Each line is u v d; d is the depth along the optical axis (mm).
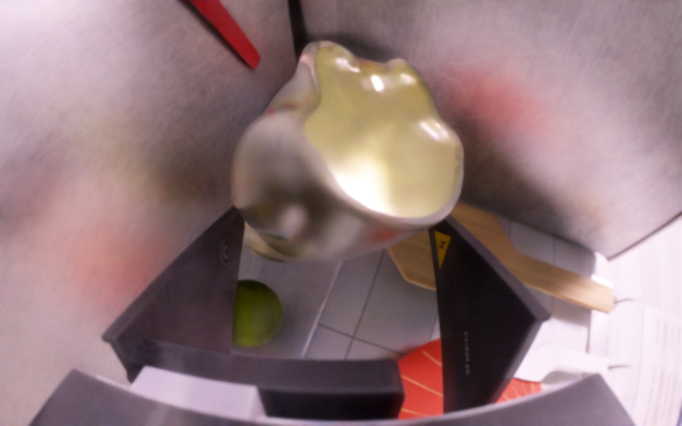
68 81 73
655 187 168
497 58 188
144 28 97
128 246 139
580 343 284
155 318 50
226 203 234
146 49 105
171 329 56
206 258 78
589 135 191
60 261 94
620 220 241
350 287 363
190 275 68
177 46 123
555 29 135
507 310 51
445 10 174
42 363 81
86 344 114
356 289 361
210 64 154
